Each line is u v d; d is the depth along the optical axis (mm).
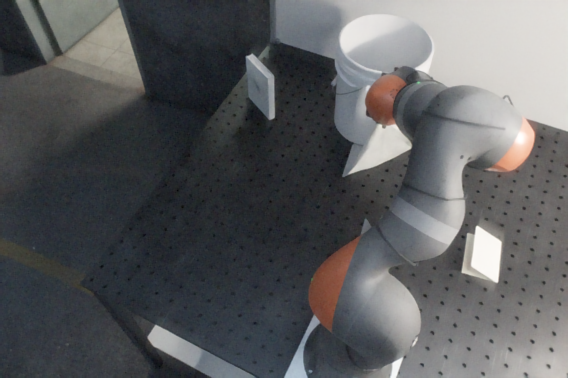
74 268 2489
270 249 1511
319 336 1185
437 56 1795
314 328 1331
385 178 1666
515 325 1364
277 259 1491
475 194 1623
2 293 2414
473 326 1363
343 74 1568
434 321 1373
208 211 1595
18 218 2668
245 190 1646
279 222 1568
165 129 3040
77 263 2505
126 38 3566
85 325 2315
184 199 1624
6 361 2220
